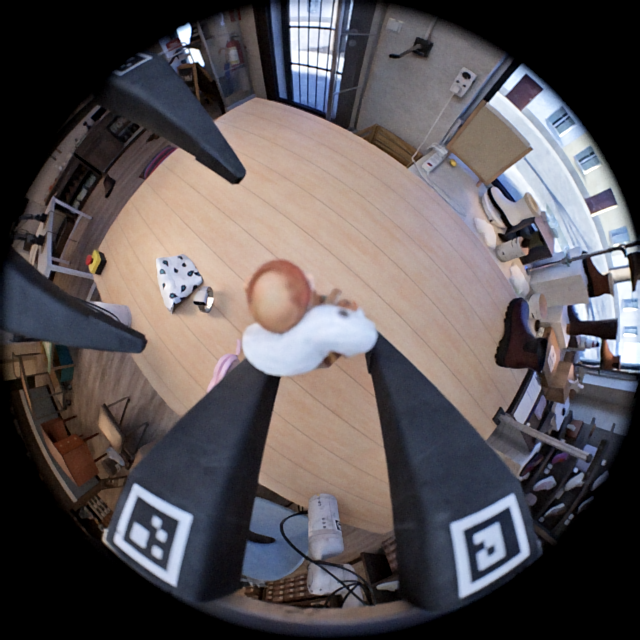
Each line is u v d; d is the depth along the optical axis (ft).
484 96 0.896
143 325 1.409
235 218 1.479
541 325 2.456
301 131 1.527
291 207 1.506
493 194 2.154
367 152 1.560
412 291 1.549
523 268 2.464
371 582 2.262
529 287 2.467
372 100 2.220
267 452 1.459
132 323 1.399
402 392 0.169
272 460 1.459
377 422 1.515
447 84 1.039
